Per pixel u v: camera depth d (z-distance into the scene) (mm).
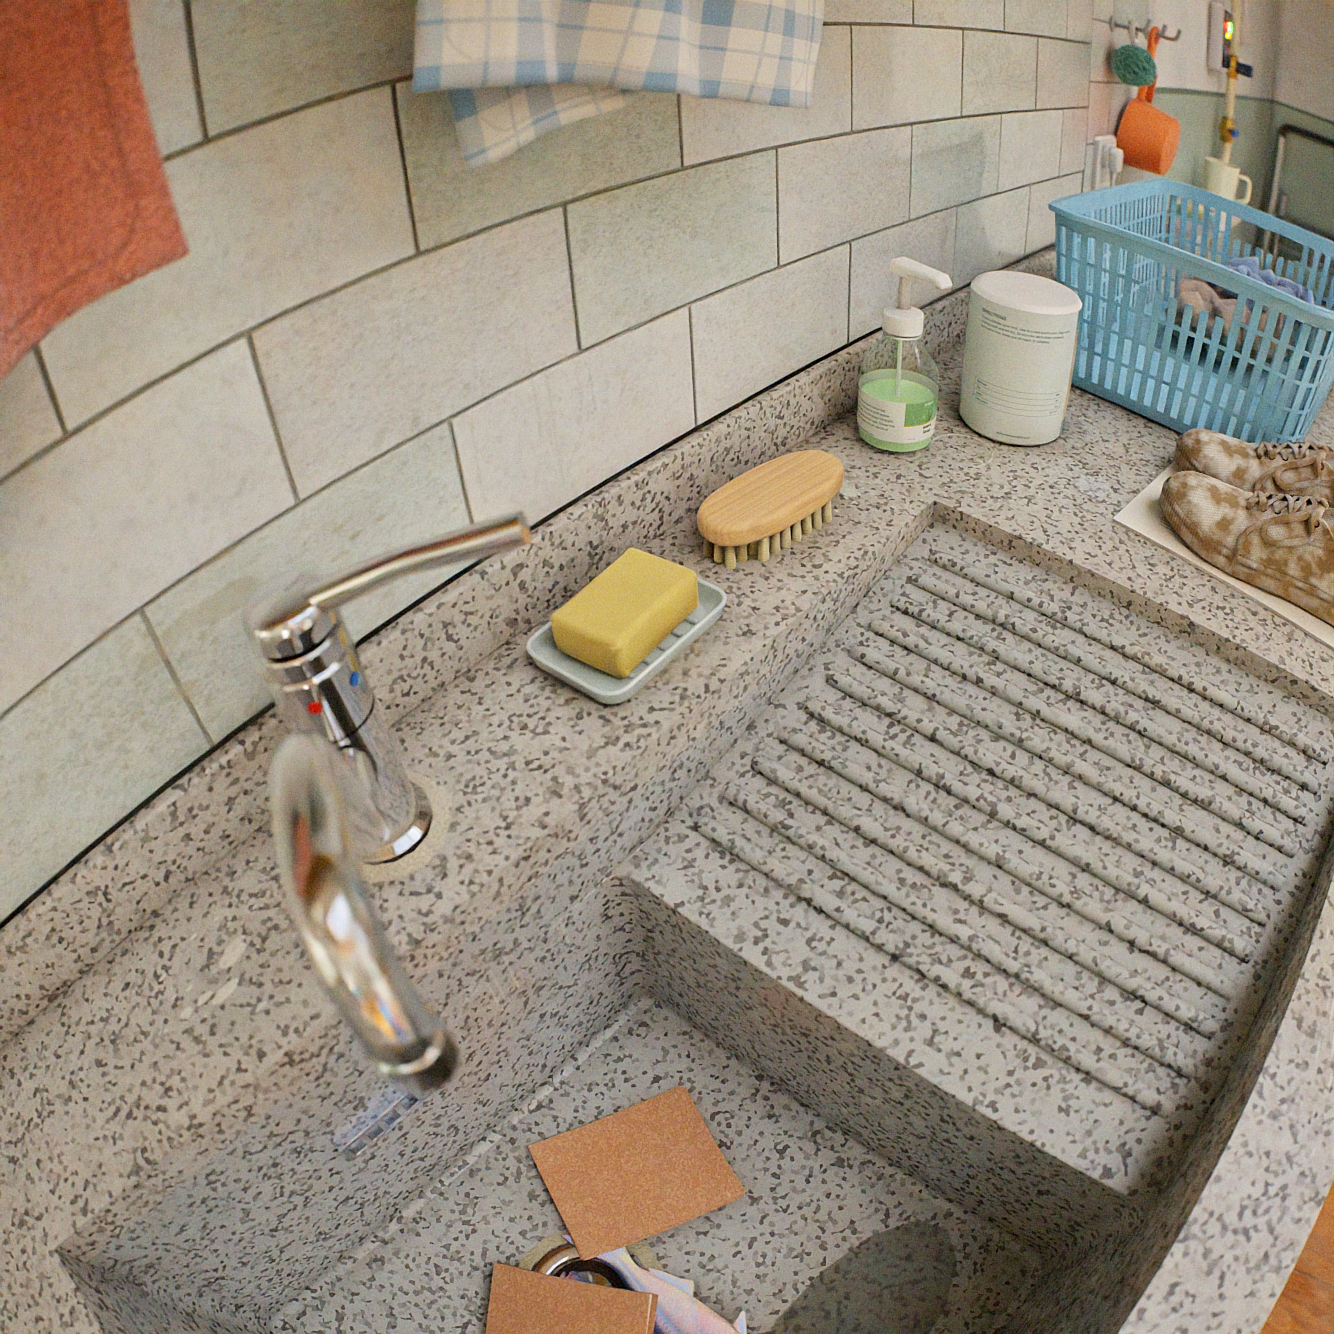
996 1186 466
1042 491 690
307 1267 461
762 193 577
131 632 372
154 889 426
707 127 505
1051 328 655
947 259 821
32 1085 344
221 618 414
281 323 365
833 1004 480
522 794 493
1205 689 554
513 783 499
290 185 329
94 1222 299
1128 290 709
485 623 557
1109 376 843
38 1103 337
